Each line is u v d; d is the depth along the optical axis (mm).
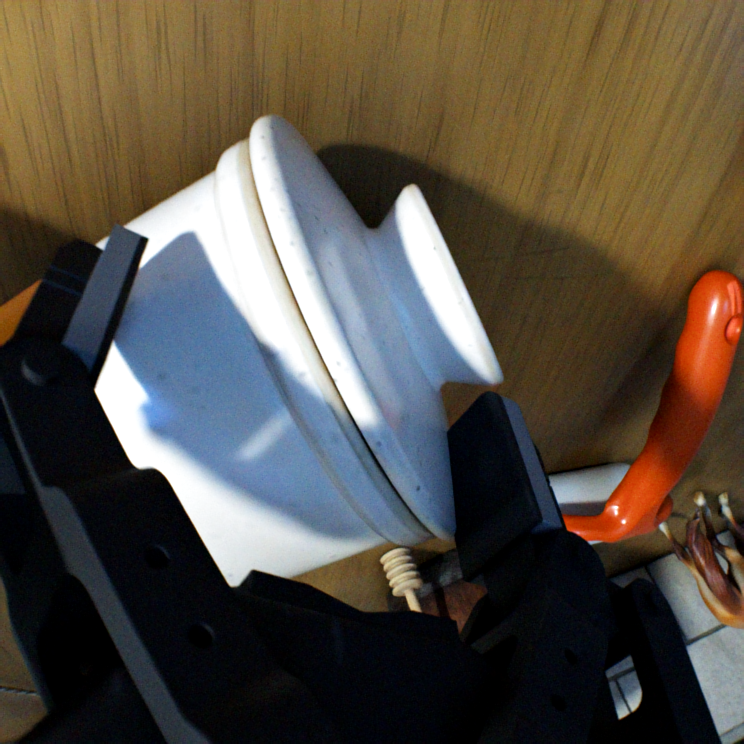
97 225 178
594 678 84
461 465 144
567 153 214
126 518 65
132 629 57
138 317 124
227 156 135
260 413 118
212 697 56
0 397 73
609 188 233
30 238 173
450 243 229
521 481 124
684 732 93
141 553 63
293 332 112
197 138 169
